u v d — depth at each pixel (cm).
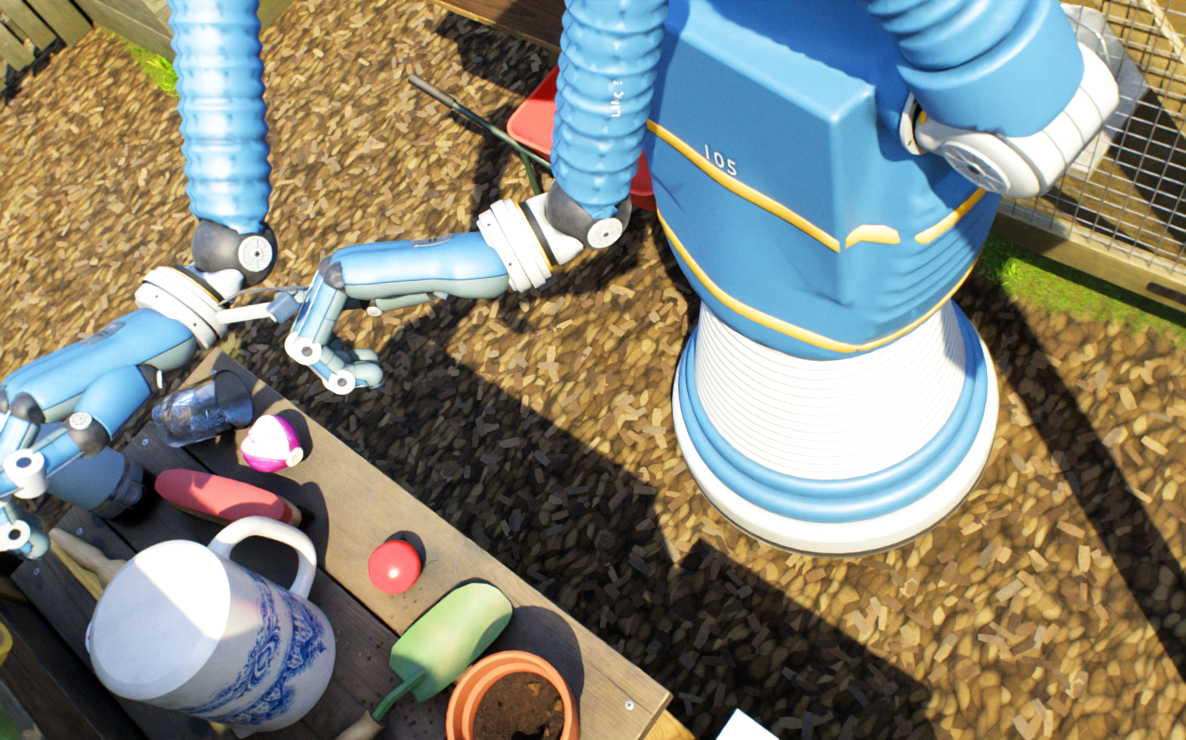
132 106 304.5
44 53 331.6
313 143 273.2
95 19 327.6
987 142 82.6
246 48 89.5
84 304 269.4
